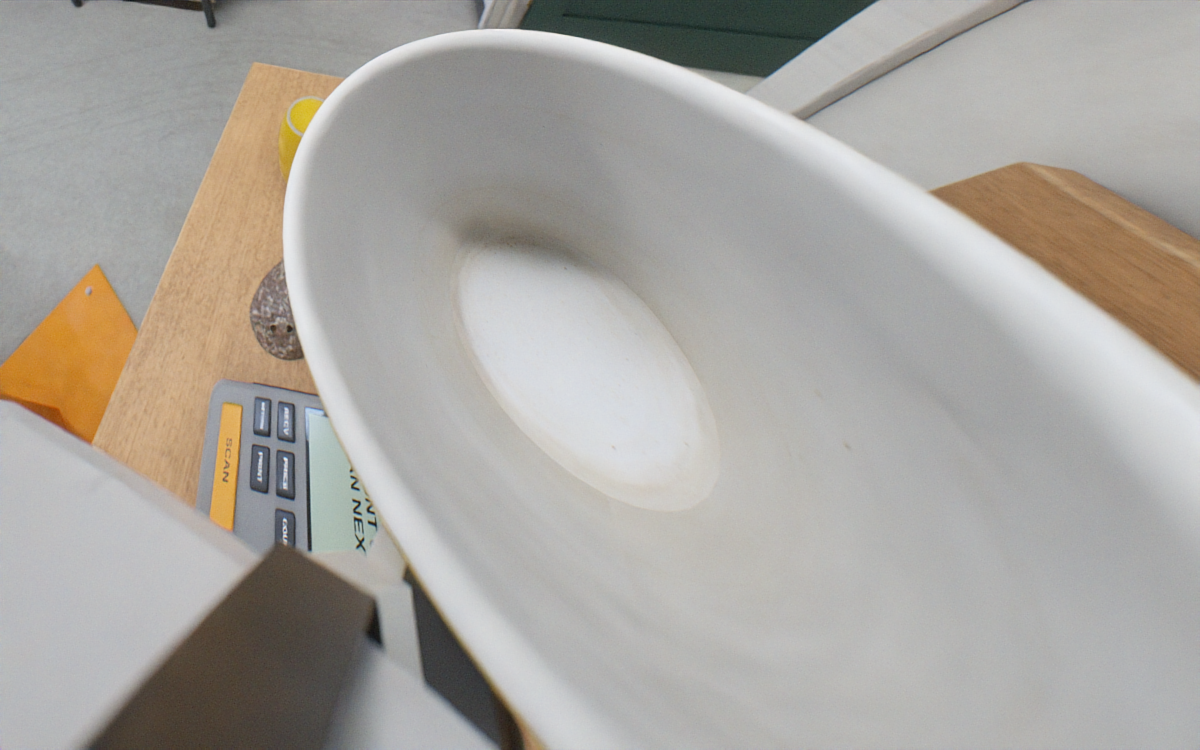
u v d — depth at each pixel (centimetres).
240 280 39.1
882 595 6.9
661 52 154.0
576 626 5.8
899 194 5.3
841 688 6.4
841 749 5.6
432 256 13.7
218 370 34.3
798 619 7.5
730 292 8.9
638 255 11.1
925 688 6.0
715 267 9.0
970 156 41.7
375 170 11.7
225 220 43.8
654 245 10.4
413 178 12.9
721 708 5.8
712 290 9.4
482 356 12.6
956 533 6.1
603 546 8.7
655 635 6.8
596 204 11.3
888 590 6.9
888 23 45.6
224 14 216.7
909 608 6.6
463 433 9.5
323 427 29.8
